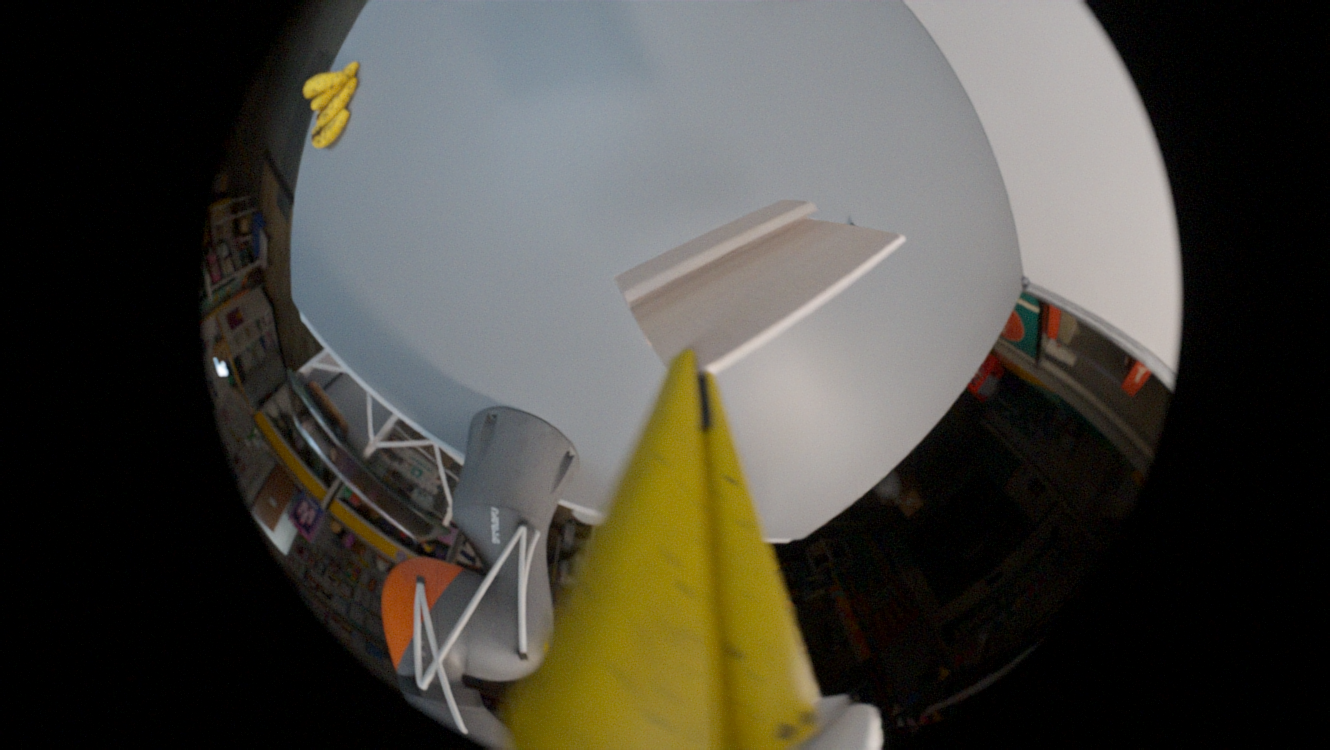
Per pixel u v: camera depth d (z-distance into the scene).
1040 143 0.219
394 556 0.686
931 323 0.496
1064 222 0.262
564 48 0.249
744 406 0.483
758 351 0.443
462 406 0.409
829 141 0.337
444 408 0.406
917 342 0.507
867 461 0.660
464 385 0.394
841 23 0.265
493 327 0.366
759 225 0.179
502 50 0.231
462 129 0.261
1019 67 0.150
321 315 0.282
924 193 0.383
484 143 0.276
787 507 0.678
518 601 0.180
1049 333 0.715
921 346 0.515
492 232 0.320
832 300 0.429
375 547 0.606
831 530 3.029
